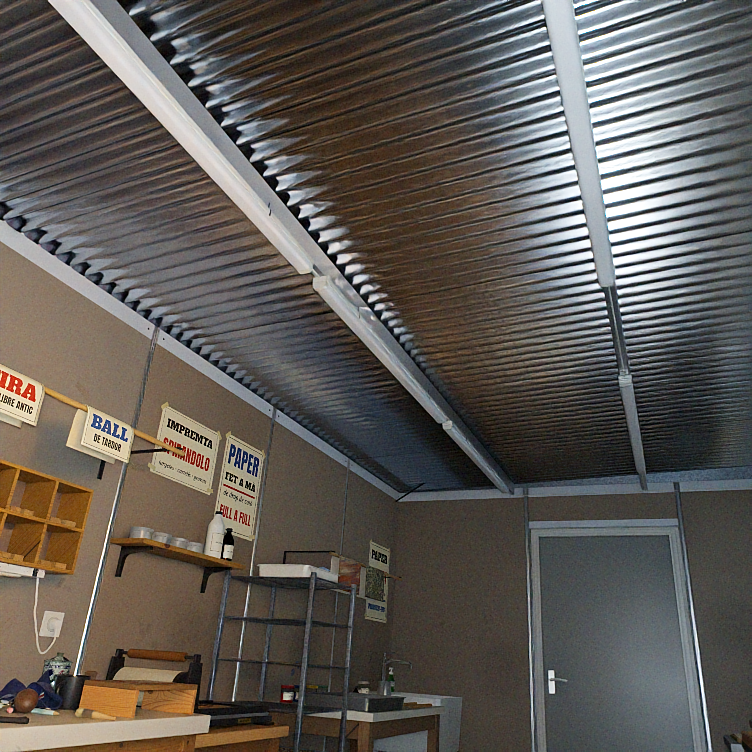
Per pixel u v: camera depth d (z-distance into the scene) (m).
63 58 1.732
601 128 1.893
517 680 4.660
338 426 4.203
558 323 2.888
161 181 2.137
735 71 1.705
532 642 4.729
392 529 5.377
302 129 1.937
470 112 1.829
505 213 2.213
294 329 3.055
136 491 2.779
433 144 1.942
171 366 3.070
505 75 1.721
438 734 4.063
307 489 4.140
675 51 1.635
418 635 5.060
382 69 1.704
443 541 5.284
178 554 2.788
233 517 3.388
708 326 2.860
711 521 4.586
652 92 1.777
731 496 4.600
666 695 4.277
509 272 2.550
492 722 4.615
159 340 3.009
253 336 3.074
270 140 1.979
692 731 4.122
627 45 1.614
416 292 2.693
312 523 4.153
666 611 4.470
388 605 5.134
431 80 1.728
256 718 2.644
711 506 4.624
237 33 1.622
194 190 2.173
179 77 1.735
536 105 1.825
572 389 3.536
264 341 3.124
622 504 4.862
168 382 3.039
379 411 3.948
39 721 1.594
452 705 4.461
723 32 1.594
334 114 1.838
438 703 4.236
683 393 3.528
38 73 1.770
